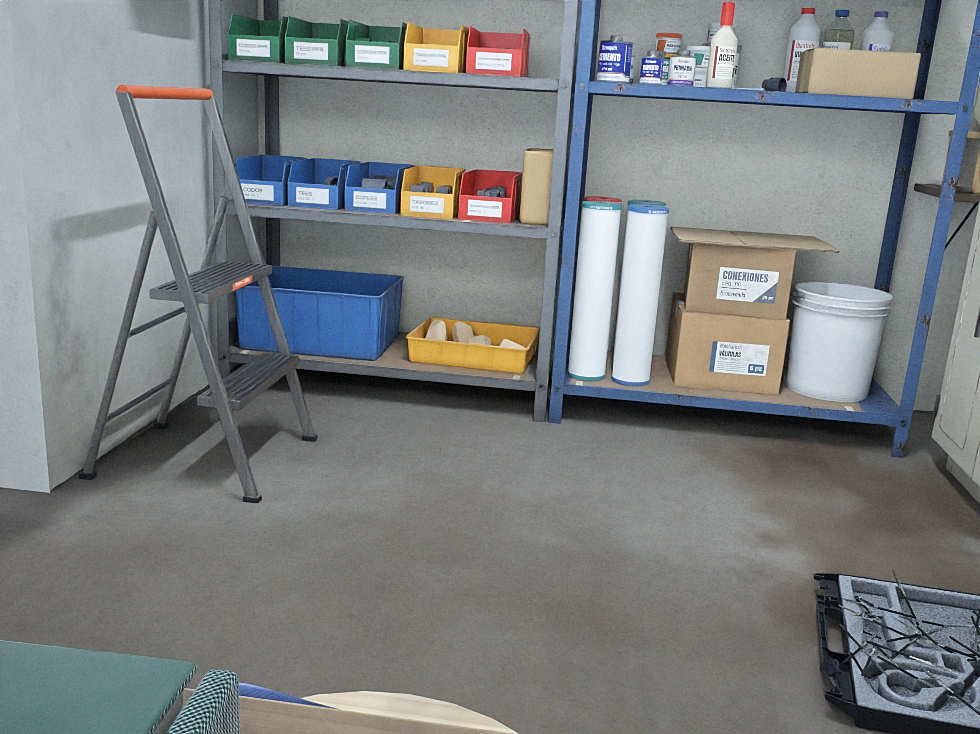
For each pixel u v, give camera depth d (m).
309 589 1.696
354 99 2.936
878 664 1.488
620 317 2.621
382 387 2.890
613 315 3.014
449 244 3.023
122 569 1.726
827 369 2.595
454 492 2.151
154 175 1.863
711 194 2.868
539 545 1.918
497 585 1.749
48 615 1.565
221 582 1.701
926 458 2.557
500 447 2.448
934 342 2.900
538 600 1.705
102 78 2.078
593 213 2.538
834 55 2.364
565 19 2.355
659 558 1.893
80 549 1.789
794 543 1.996
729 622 1.670
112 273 2.197
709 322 2.606
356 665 1.479
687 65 2.418
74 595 1.630
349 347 2.729
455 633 1.584
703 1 2.721
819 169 2.806
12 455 2.011
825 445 2.611
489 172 2.758
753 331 2.600
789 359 2.715
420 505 2.072
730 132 2.811
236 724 0.186
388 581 1.740
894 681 1.481
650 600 1.729
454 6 2.819
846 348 2.564
